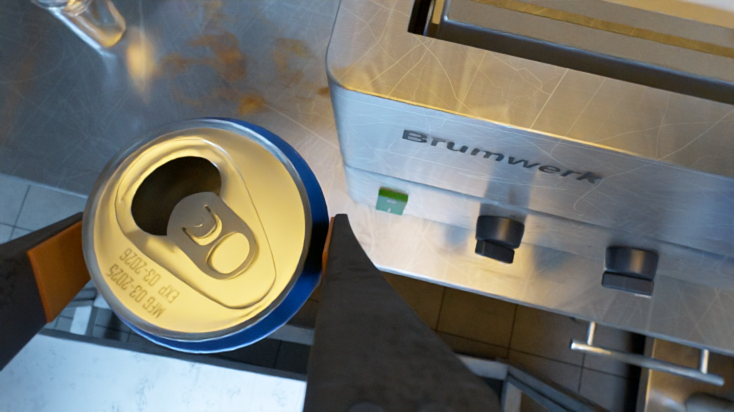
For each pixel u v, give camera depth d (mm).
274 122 459
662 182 196
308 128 458
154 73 466
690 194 202
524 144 192
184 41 472
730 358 1103
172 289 118
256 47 471
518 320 1310
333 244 110
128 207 120
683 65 193
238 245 121
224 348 125
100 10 430
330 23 476
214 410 564
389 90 180
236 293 119
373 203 409
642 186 207
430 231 443
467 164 236
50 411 563
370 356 68
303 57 470
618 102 179
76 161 452
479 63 182
